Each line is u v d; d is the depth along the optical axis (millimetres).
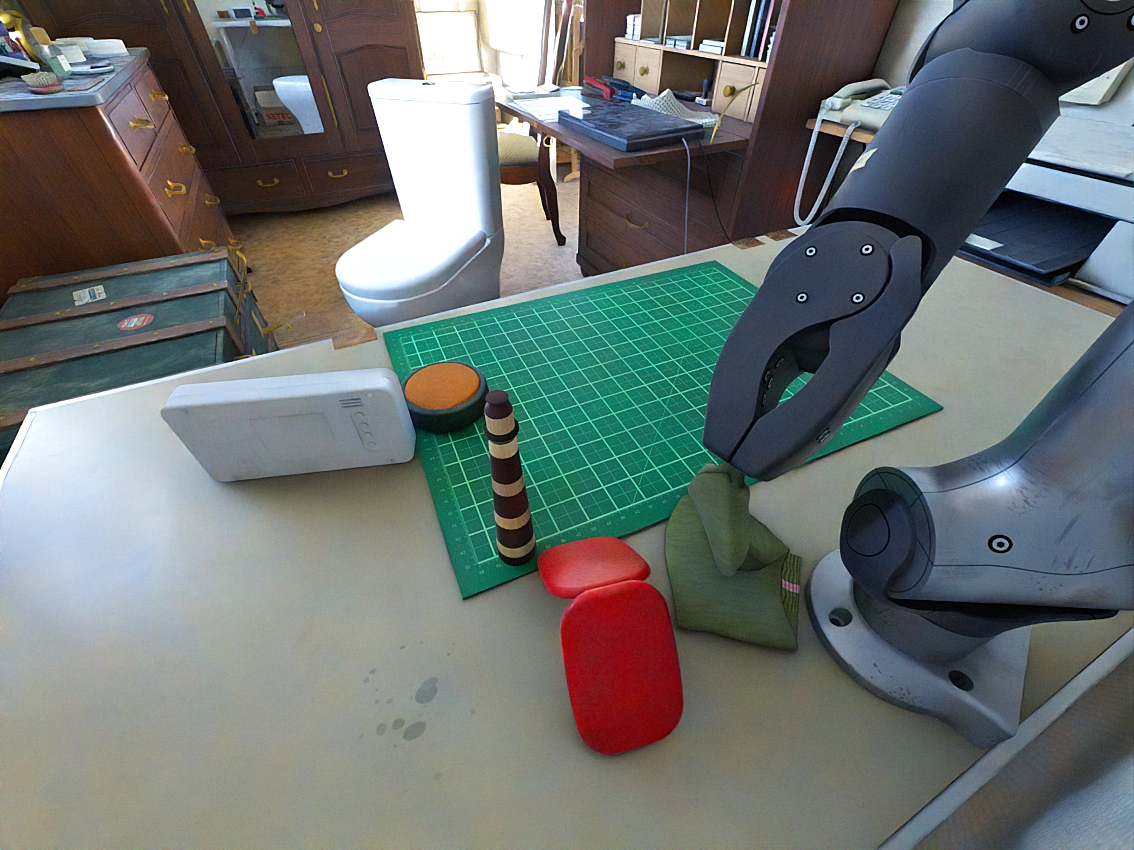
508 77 3184
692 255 711
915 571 217
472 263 1530
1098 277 686
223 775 251
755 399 230
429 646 298
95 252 1308
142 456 416
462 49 3092
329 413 360
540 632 304
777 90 1132
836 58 1150
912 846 231
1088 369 174
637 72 1677
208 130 2408
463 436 429
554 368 503
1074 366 183
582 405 460
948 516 208
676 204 1527
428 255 1415
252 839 232
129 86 1471
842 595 301
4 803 243
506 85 3250
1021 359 517
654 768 252
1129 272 658
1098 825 210
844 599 299
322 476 399
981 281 647
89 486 392
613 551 306
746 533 278
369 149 2775
